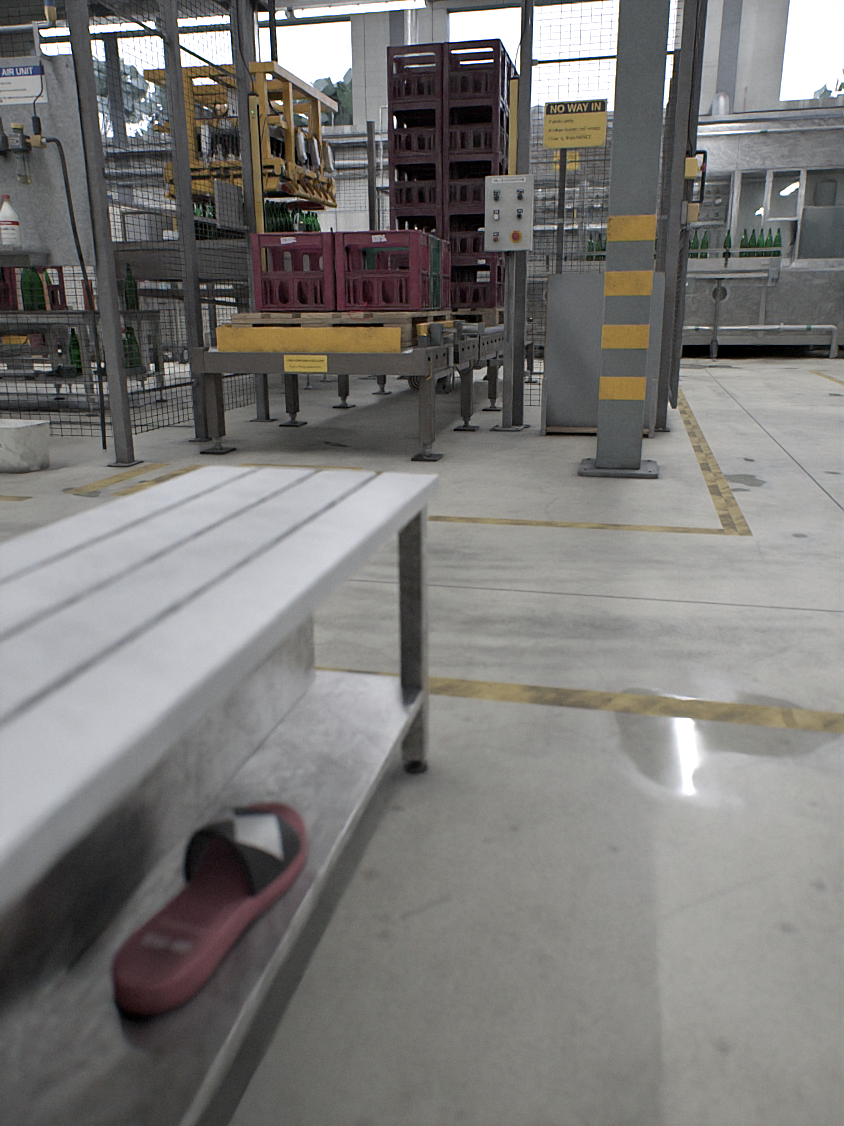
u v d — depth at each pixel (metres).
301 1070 0.824
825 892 1.065
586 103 4.536
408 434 4.804
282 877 0.840
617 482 3.480
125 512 1.036
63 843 0.439
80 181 3.608
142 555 0.857
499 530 2.760
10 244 3.505
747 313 10.634
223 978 0.744
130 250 6.857
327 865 0.895
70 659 0.607
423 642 1.276
